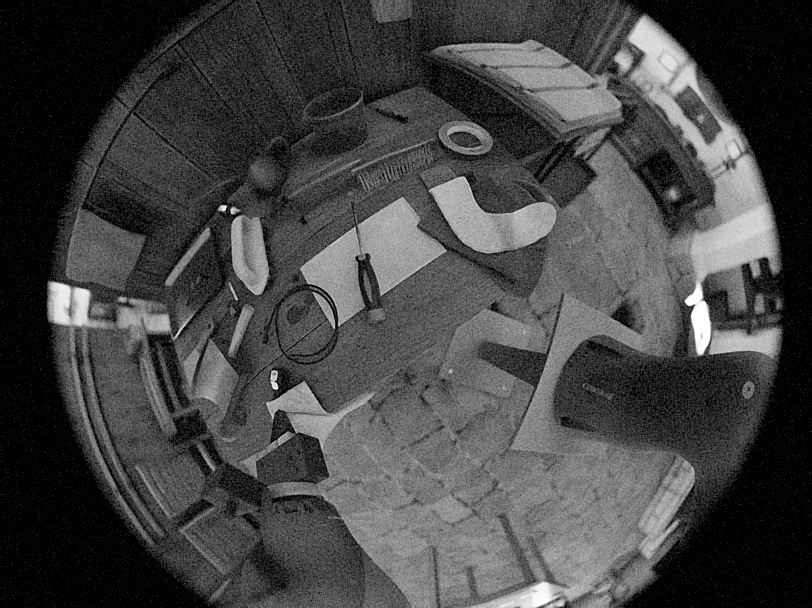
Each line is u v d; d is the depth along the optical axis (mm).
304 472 167
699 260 790
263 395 332
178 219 297
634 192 1296
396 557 957
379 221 361
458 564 929
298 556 76
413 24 211
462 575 894
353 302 346
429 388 1144
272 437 229
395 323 345
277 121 314
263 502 116
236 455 312
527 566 459
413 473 1080
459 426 1115
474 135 387
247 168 292
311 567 69
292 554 76
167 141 137
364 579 76
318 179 299
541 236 345
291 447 195
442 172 367
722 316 603
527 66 272
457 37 276
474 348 1151
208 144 229
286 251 361
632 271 1204
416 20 200
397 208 364
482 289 350
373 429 1117
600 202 1271
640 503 856
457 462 1085
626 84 601
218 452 1067
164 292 360
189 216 323
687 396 88
